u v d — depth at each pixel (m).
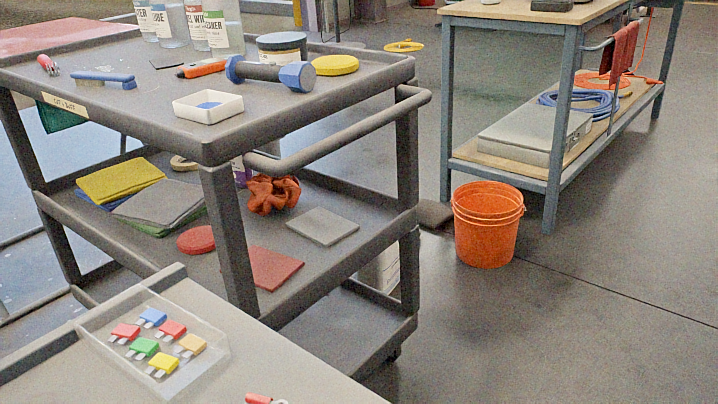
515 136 2.142
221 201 0.821
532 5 1.786
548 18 1.704
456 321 1.658
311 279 1.053
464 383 1.445
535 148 2.042
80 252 2.143
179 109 0.931
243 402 0.362
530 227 2.097
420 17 5.992
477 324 1.641
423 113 3.292
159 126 0.844
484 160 2.146
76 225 1.345
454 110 3.304
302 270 1.149
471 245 1.853
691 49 4.167
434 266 1.914
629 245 1.951
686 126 2.865
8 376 0.391
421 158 2.720
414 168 1.227
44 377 0.394
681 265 1.831
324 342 1.418
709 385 1.389
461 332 1.615
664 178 2.377
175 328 0.418
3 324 1.766
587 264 1.868
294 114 0.890
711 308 1.638
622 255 1.901
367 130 0.918
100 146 3.146
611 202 2.225
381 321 1.475
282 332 1.461
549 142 2.070
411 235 1.302
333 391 0.365
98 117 0.980
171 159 1.675
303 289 1.035
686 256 1.873
